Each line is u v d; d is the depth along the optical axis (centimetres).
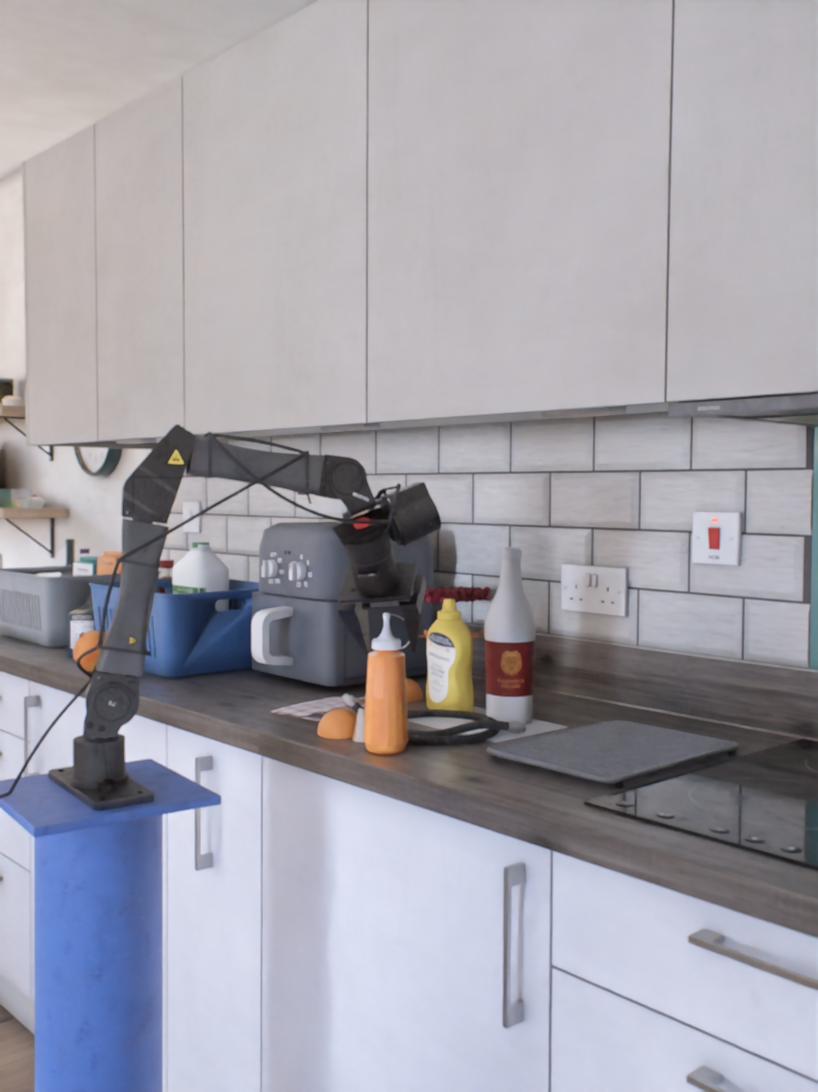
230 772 179.0
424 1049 145.0
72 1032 131.7
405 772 144.3
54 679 223.8
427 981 144.2
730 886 107.2
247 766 175.2
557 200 151.5
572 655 199.5
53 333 274.7
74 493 357.1
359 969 154.9
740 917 109.1
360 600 148.7
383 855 150.3
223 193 214.7
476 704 190.7
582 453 197.8
